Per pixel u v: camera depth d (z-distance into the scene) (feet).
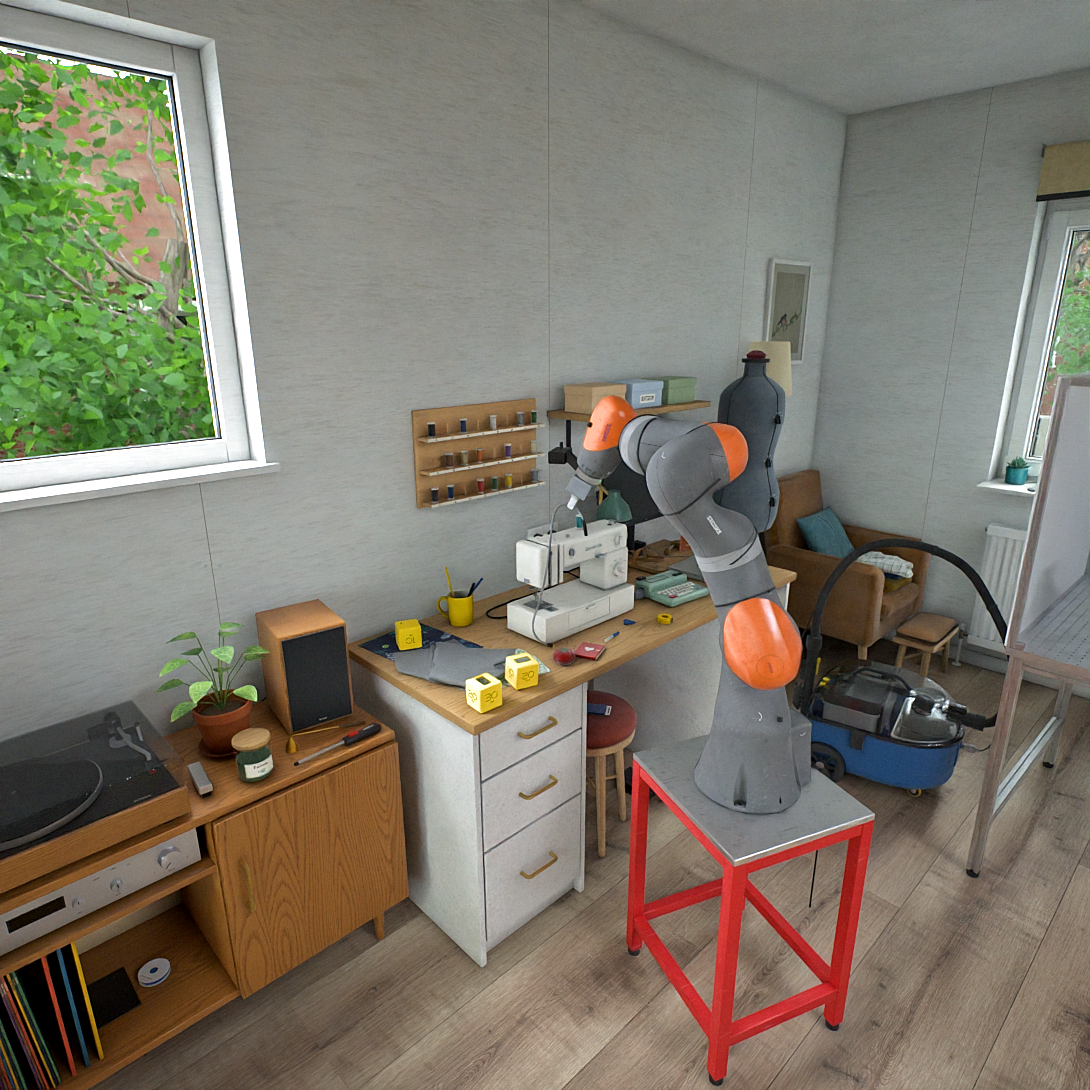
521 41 7.058
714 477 4.708
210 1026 5.852
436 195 6.773
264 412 6.087
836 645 12.644
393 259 6.608
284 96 5.667
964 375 11.148
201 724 5.559
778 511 11.818
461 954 6.508
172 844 5.030
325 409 6.460
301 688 5.901
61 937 4.593
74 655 5.479
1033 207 10.097
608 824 8.178
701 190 9.431
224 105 5.391
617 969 6.352
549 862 6.561
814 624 9.018
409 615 7.602
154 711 5.982
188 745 5.851
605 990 6.153
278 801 5.360
